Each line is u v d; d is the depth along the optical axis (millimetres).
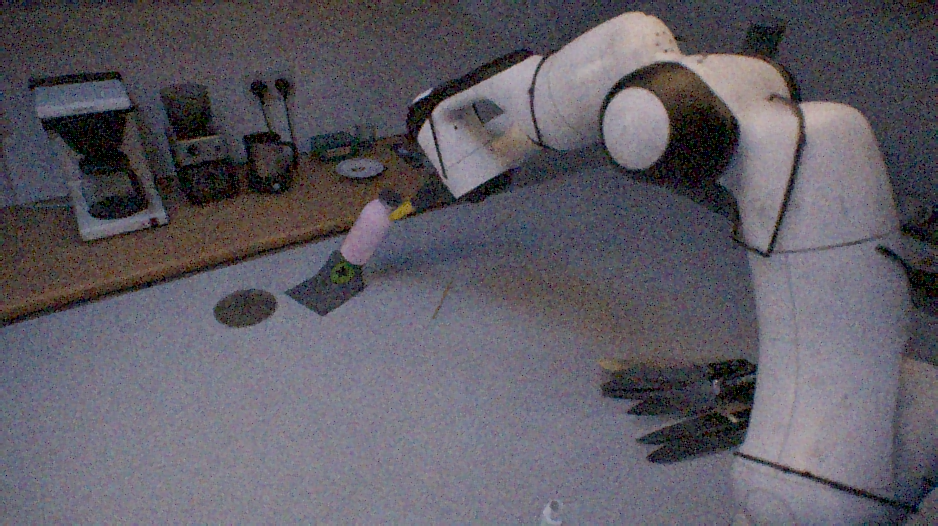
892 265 417
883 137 1785
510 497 801
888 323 418
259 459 836
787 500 412
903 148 1748
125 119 1273
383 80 1881
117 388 941
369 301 1175
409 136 954
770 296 458
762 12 1984
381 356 1035
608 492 815
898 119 1738
